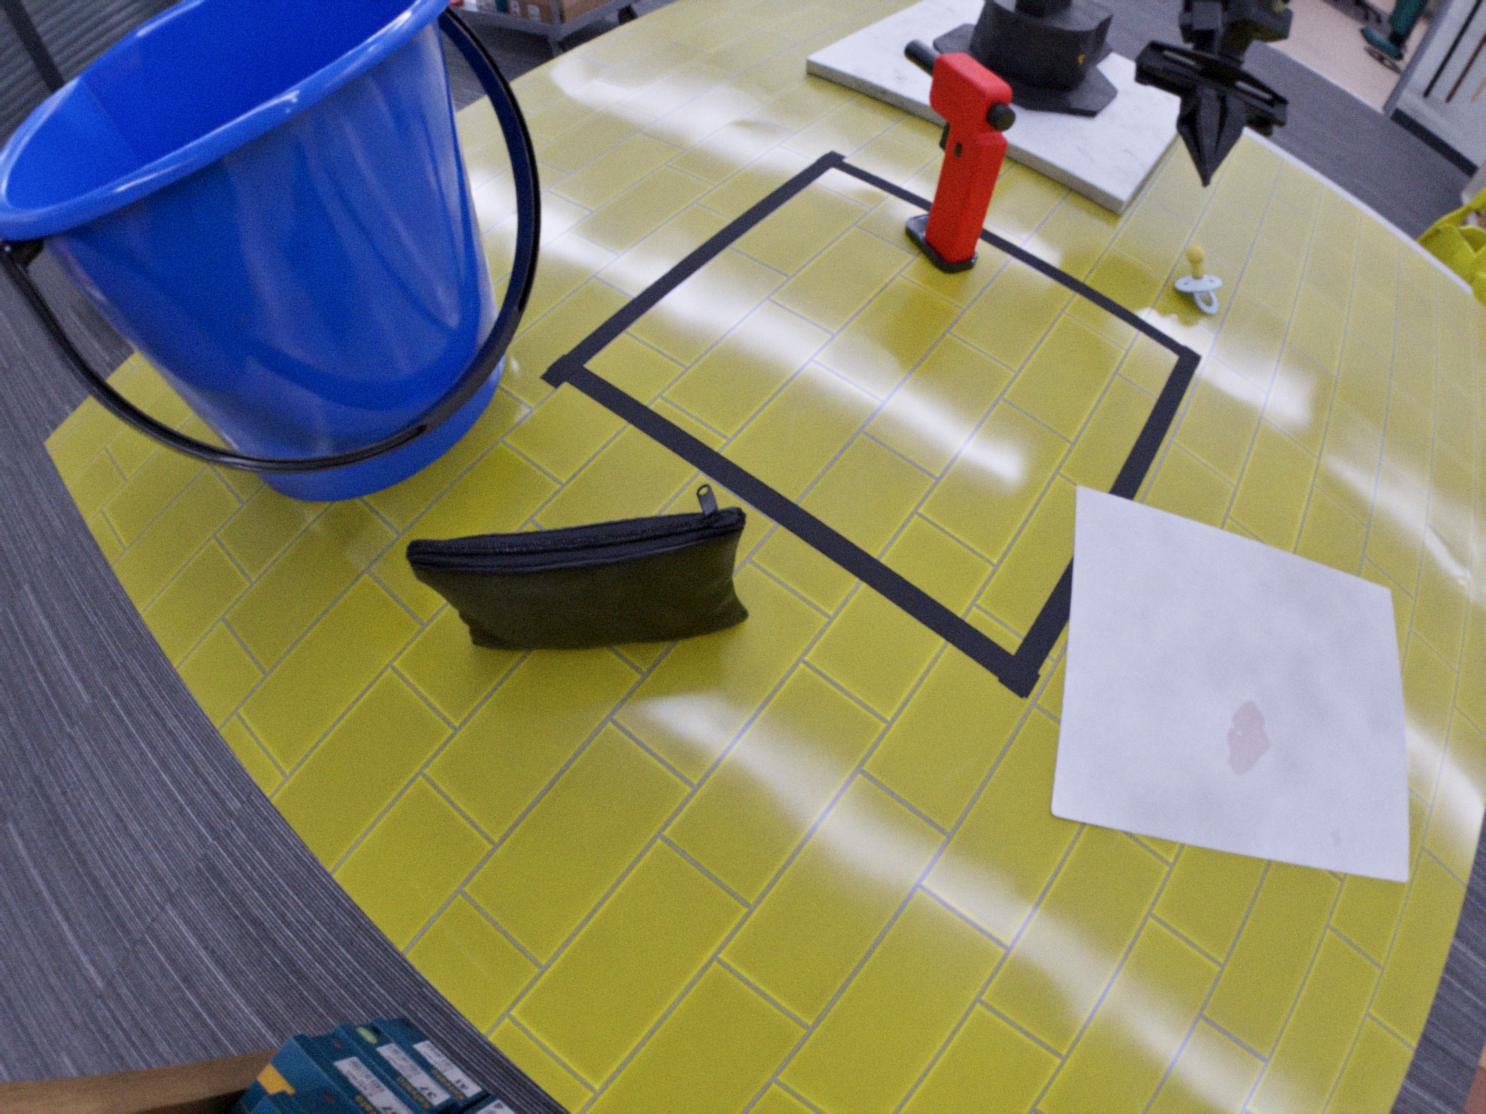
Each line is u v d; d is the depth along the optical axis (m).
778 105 0.650
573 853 0.362
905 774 0.379
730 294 0.526
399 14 0.335
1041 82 0.639
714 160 0.604
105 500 0.458
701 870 0.359
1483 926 1.044
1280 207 0.624
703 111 0.644
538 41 2.414
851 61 0.666
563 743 0.387
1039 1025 0.321
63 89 0.272
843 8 0.771
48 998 1.011
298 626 0.414
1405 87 2.455
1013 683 0.399
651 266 0.540
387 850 0.360
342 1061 0.786
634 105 0.651
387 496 0.453
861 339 0.507
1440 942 0.317
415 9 0.244
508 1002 0.329
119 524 0.448
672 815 0.371
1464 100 2.238
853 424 0.474
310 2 0.334
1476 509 0.458
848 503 0.449
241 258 0.267
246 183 0.240
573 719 0.392
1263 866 0.349
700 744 0.387
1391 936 0.323
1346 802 0.361
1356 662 0.400
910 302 0.525
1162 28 2.738
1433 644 0.405
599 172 0.598
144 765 1.234
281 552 0.436
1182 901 0.344
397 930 0.342
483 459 0.464
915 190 0.588
